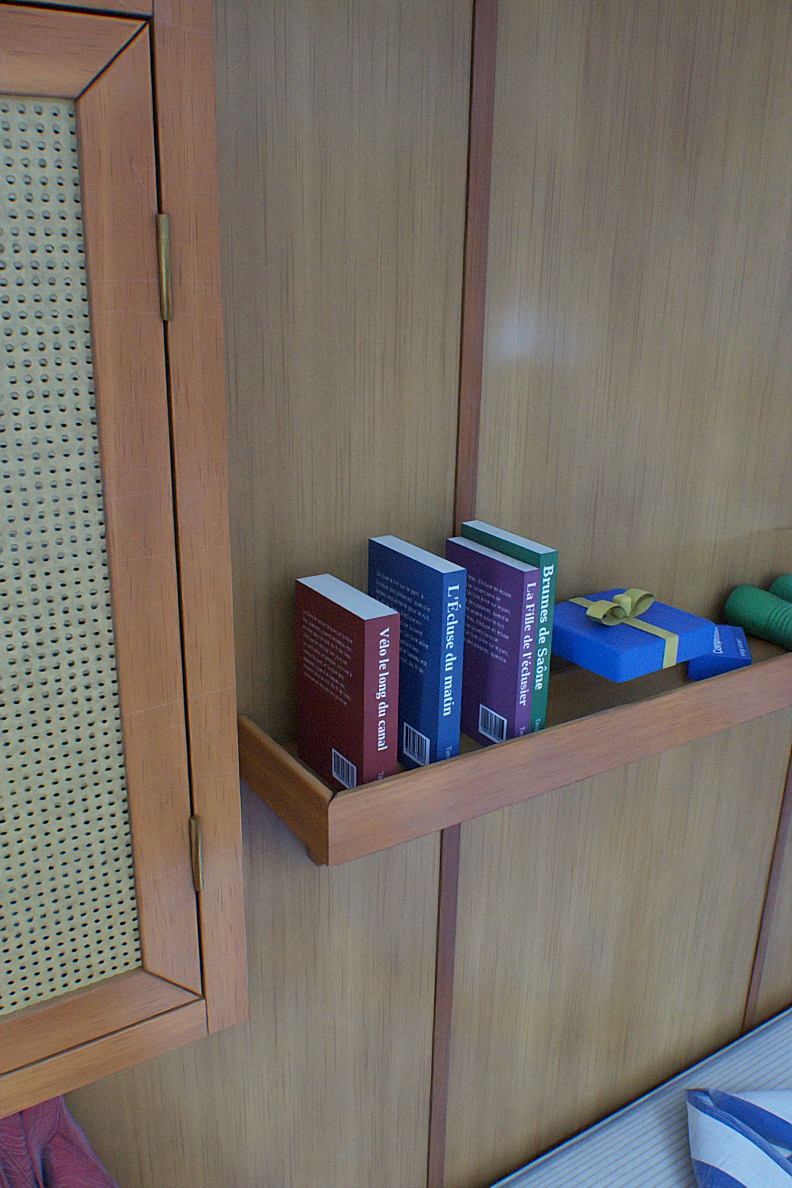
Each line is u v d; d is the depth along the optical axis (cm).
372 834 78.5
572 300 95.9
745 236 106.2
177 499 54.1
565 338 96.8
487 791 84.2
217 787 60.8
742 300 108.8
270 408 82.0
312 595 82.1
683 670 109.6
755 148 103.2
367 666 77.0
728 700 99.3
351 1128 113.6
